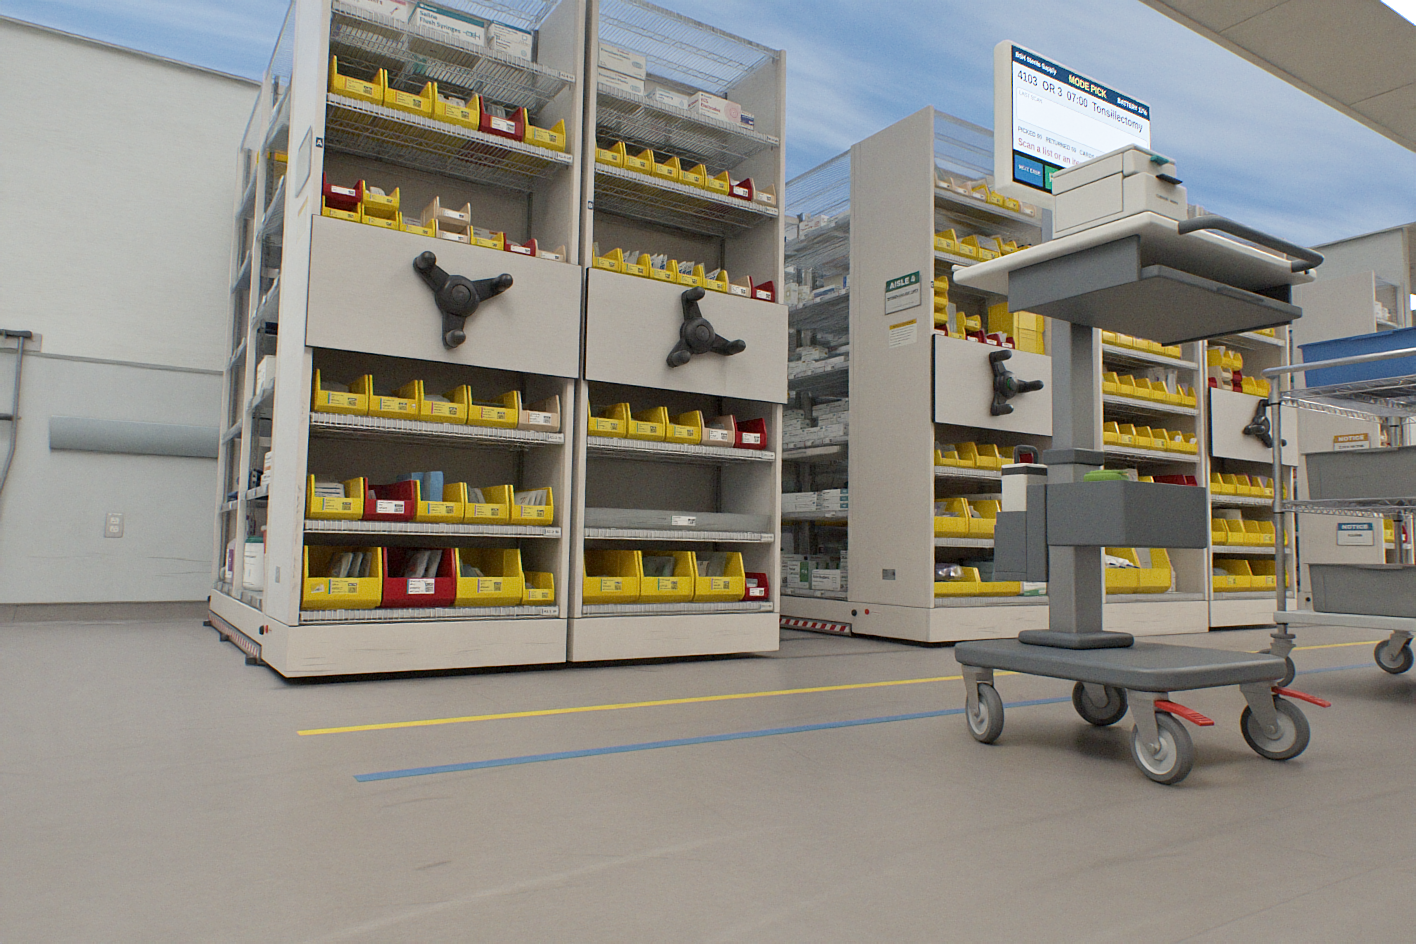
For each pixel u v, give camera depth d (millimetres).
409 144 3024
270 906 1041
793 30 4280
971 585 4099
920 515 4005
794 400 5382
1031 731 2143
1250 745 1913
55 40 4393
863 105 4990
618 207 3686
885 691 2711
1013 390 4161
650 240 3818
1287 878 1192
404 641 2761
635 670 3070
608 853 1241
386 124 2955
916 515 4024
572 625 3065
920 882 1153
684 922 1018
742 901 1081
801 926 1012
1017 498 2168
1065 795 1581
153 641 3670
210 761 1713
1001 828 1385
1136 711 1713
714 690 2672
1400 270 6629
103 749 1794
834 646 3944
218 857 1198
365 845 1256
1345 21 4126
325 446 3098
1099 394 4638
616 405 3279
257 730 1998
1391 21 4119
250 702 2339
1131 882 1167
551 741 1940
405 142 3086
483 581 2923
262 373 3643
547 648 3001
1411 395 2955
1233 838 1357
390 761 1738
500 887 1111
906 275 4155
